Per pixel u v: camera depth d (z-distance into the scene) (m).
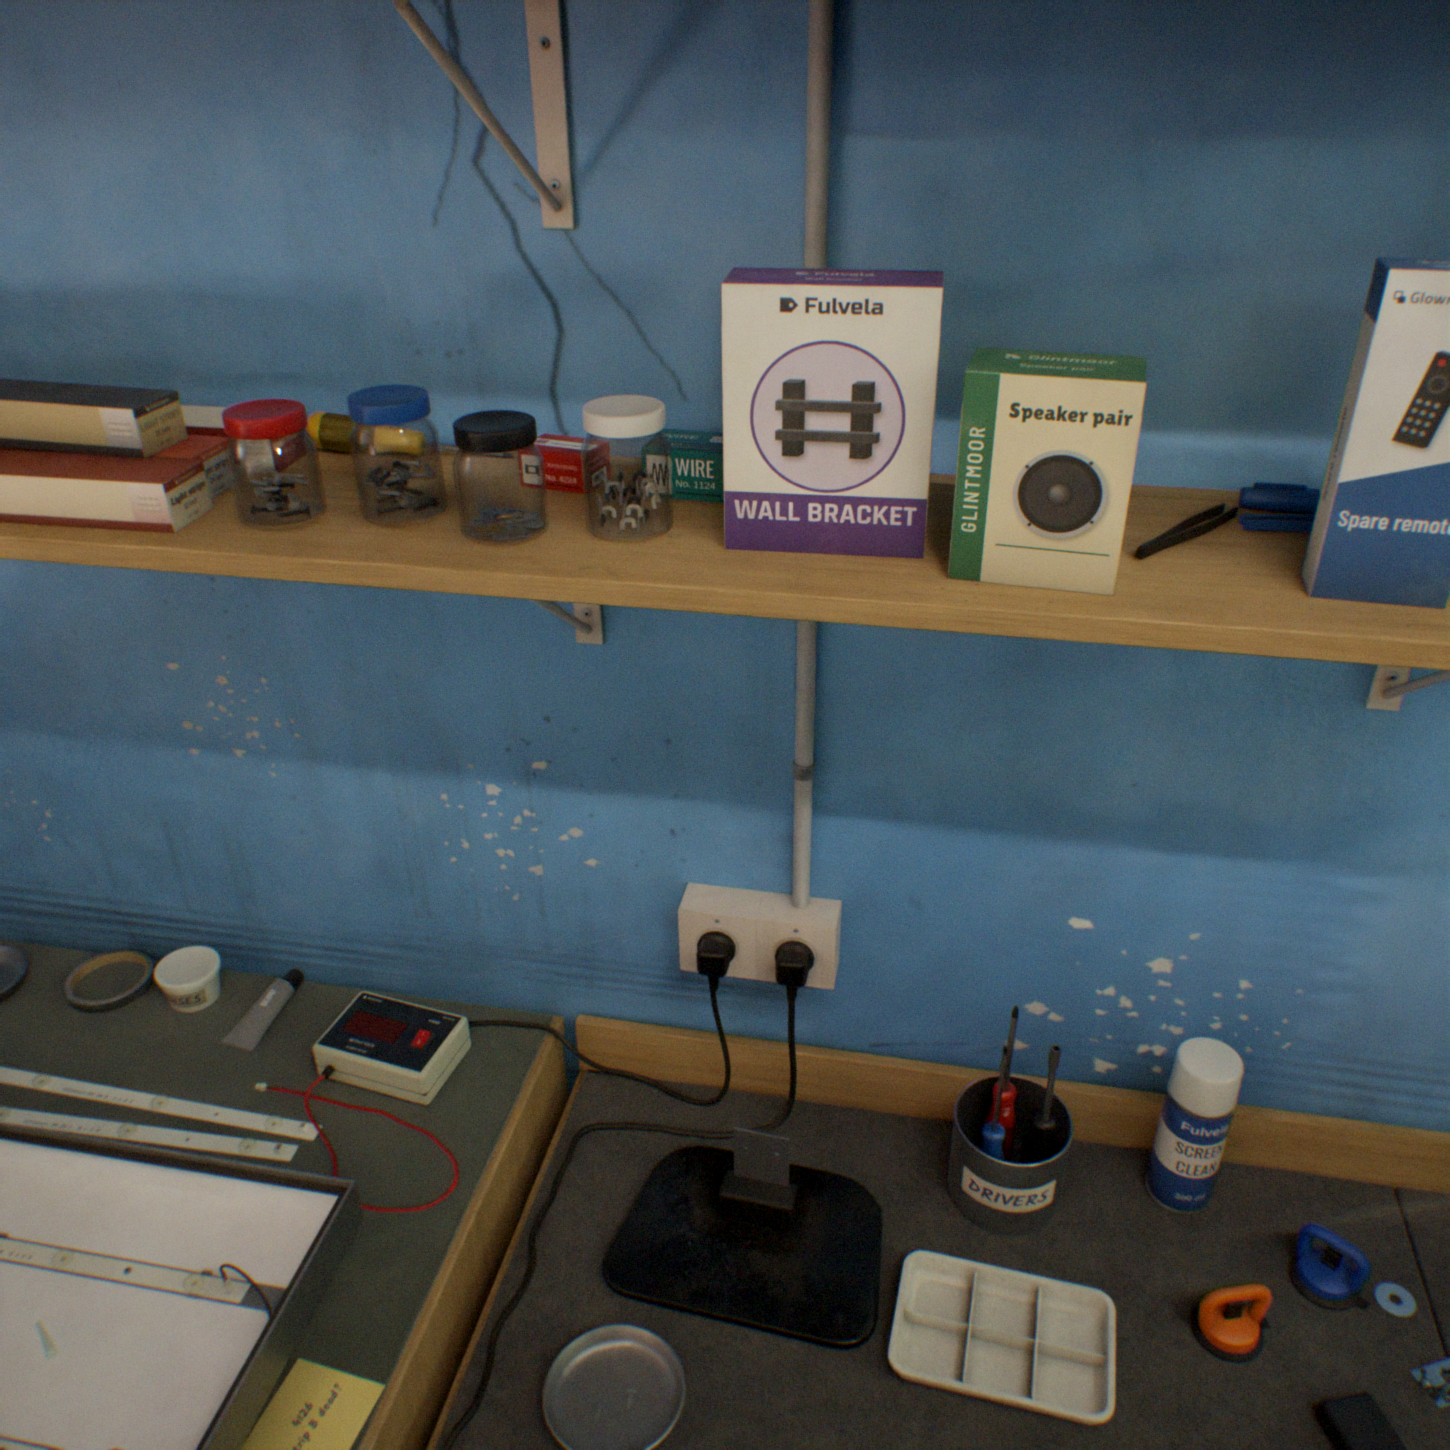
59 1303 1.002
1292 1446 0.962
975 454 0.734
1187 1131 1.096
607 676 1.099
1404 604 0.737
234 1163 1.065
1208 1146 1.099
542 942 1.274
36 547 0.853
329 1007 1.305
